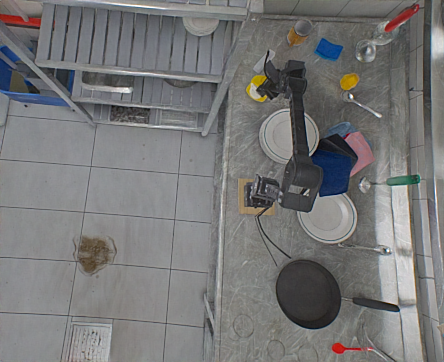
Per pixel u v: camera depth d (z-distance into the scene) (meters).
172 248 2.379
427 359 1.373
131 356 2.269
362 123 1.627
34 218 2.415
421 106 1.487
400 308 1.489
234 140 1.614
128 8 0.963
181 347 2.276
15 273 2.356
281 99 1.649
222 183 1.575
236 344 1.467
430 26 1.001
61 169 2.474
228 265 1.518
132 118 2.364
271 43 1.698
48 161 2.484
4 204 2.433
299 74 1.327
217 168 2.247
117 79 1.868
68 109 2.551
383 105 1.642
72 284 2.341
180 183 2.454
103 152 2.494
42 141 2.509
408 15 1.166
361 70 1.671
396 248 1.523
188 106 1.895
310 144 1.539
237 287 1.503
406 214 1.474
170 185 2.452
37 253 2.376
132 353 2.272
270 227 1.546
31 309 2.318
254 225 1.547
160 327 2.295
